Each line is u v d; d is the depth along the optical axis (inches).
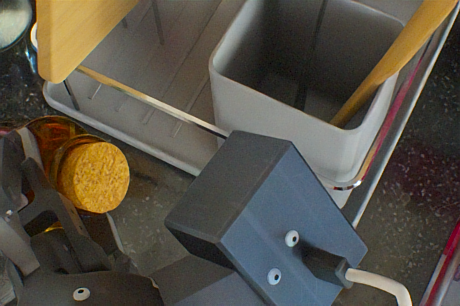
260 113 22.17
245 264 12.05
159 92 28.06
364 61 24.55
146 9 29.17
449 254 28.32
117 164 16.78
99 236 17.53
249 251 12.05
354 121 27.27
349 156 22.15
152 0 26.18
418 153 27.11
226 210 11.95
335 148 21.79
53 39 22.29
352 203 26.43
